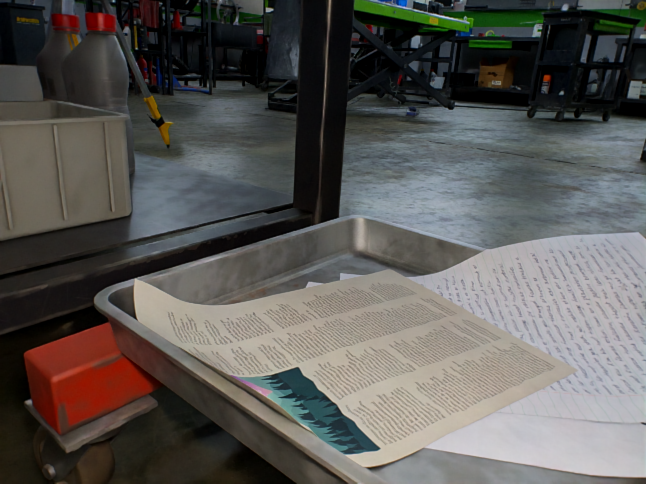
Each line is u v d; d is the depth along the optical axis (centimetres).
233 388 26.6
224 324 40.9
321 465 23.6
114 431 38.6
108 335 39.3
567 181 191.7
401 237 55.4
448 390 34.1
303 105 65.8
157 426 52.7
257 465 48.4
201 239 55.9
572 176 202.2
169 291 40.5
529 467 28.0
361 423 30.5
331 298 46.5
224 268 44.6
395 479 26.7
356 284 49.9
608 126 438.4
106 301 35.0
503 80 669.5
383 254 57.1
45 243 51.0
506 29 727.5
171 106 382.9
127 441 50.4
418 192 160.3
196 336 38.0
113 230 55.9
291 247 50.9
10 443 49.2
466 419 31.4
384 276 52.2
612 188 184.0
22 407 54.2
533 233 125.4
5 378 58.8
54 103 67.7
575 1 662.1
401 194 156.4
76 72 75.4
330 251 55.8
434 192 161.6
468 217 135.9
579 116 515.0
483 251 49.5
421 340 40.1
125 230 56.1
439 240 52.5
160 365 32.2
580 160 243.7
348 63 65.0
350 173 182.5
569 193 171.8
